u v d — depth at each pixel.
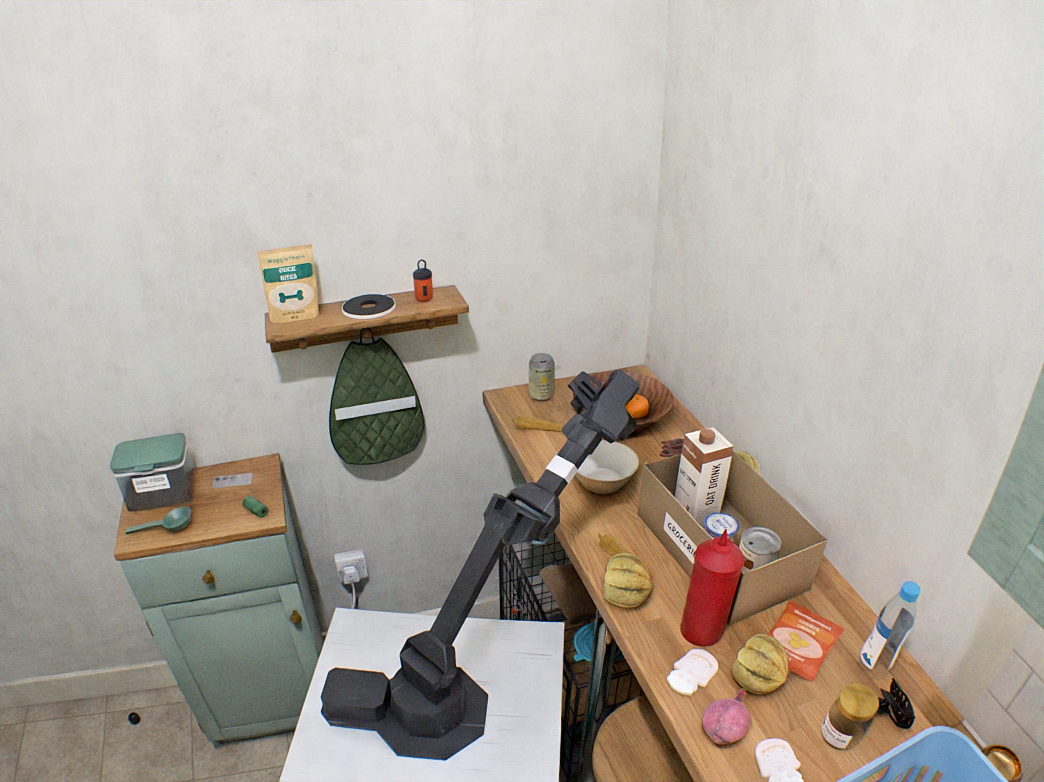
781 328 1.400
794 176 1.259
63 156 1.293
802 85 1.169
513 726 1.213
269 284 1.530
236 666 1.756
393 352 1.753
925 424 1.052
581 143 1.650
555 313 1.872
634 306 1.935
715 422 1.720
